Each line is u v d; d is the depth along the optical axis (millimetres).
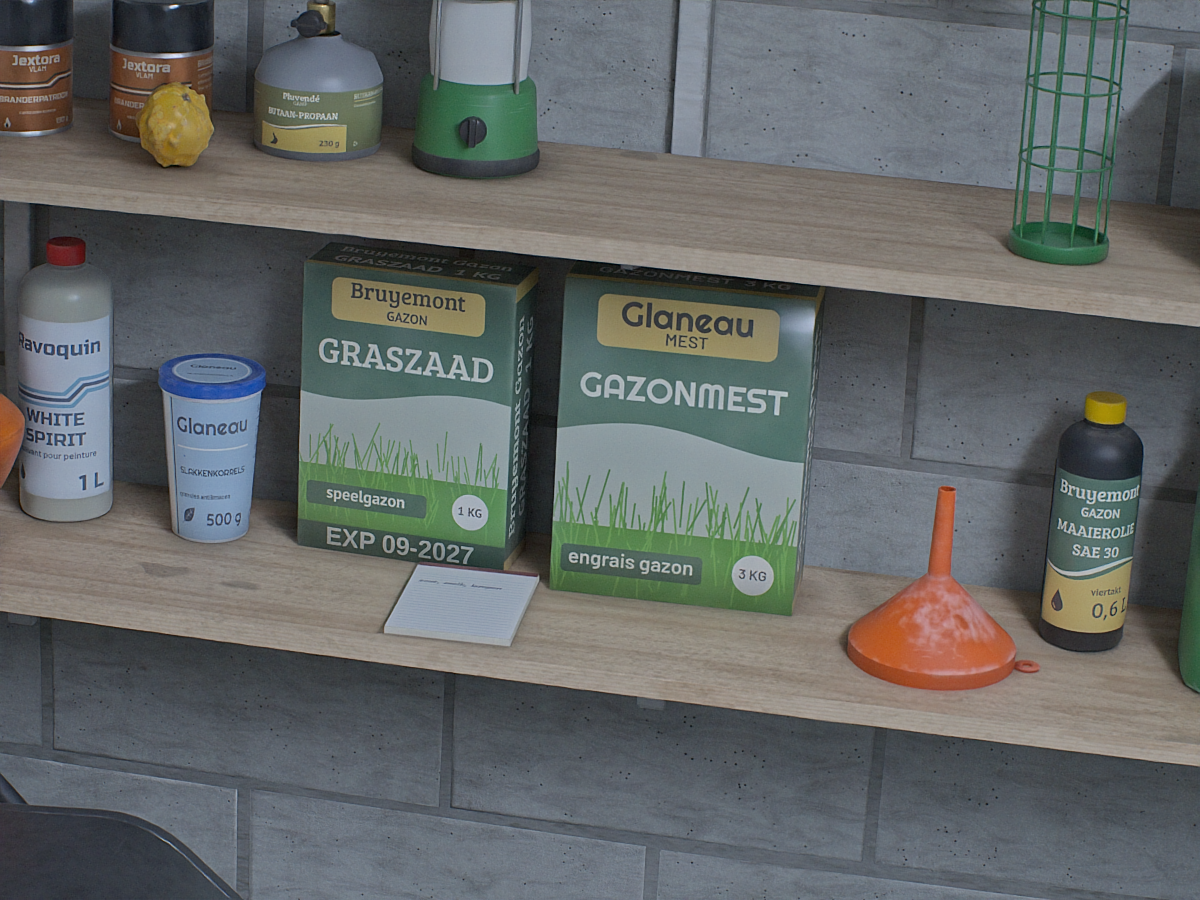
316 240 2777
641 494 2636
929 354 2697
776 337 2573
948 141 2636
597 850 2912
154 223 2802
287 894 2993
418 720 2906
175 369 2715
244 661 2923
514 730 2889
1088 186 2625
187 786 2978
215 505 2721
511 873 2937
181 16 2587
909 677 2518
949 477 2730
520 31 2529
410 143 2659
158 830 2206
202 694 2943
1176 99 2587
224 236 2793
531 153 2577
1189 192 2608
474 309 2633
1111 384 2673
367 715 2915
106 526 2762
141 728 2967
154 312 2829
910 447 2729
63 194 2484
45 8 2592
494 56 2531
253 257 2794
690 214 2488
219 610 2596
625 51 2668
